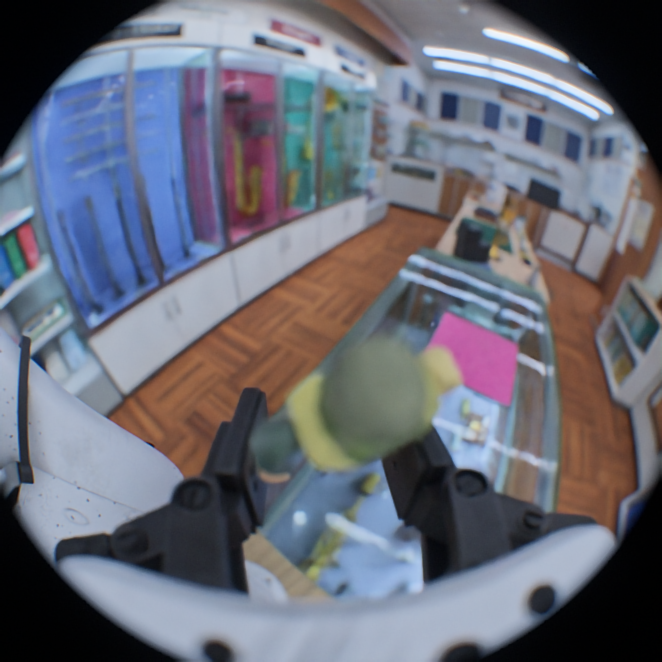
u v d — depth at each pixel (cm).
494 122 477.9
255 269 213.1
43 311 95.3
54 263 76.5
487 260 139.6
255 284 220.3
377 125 372.8
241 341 193.5
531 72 216.8
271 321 212.3
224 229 169.0
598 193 322.6
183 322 167.5
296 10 132.8
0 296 57.4
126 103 70.0
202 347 186.6
